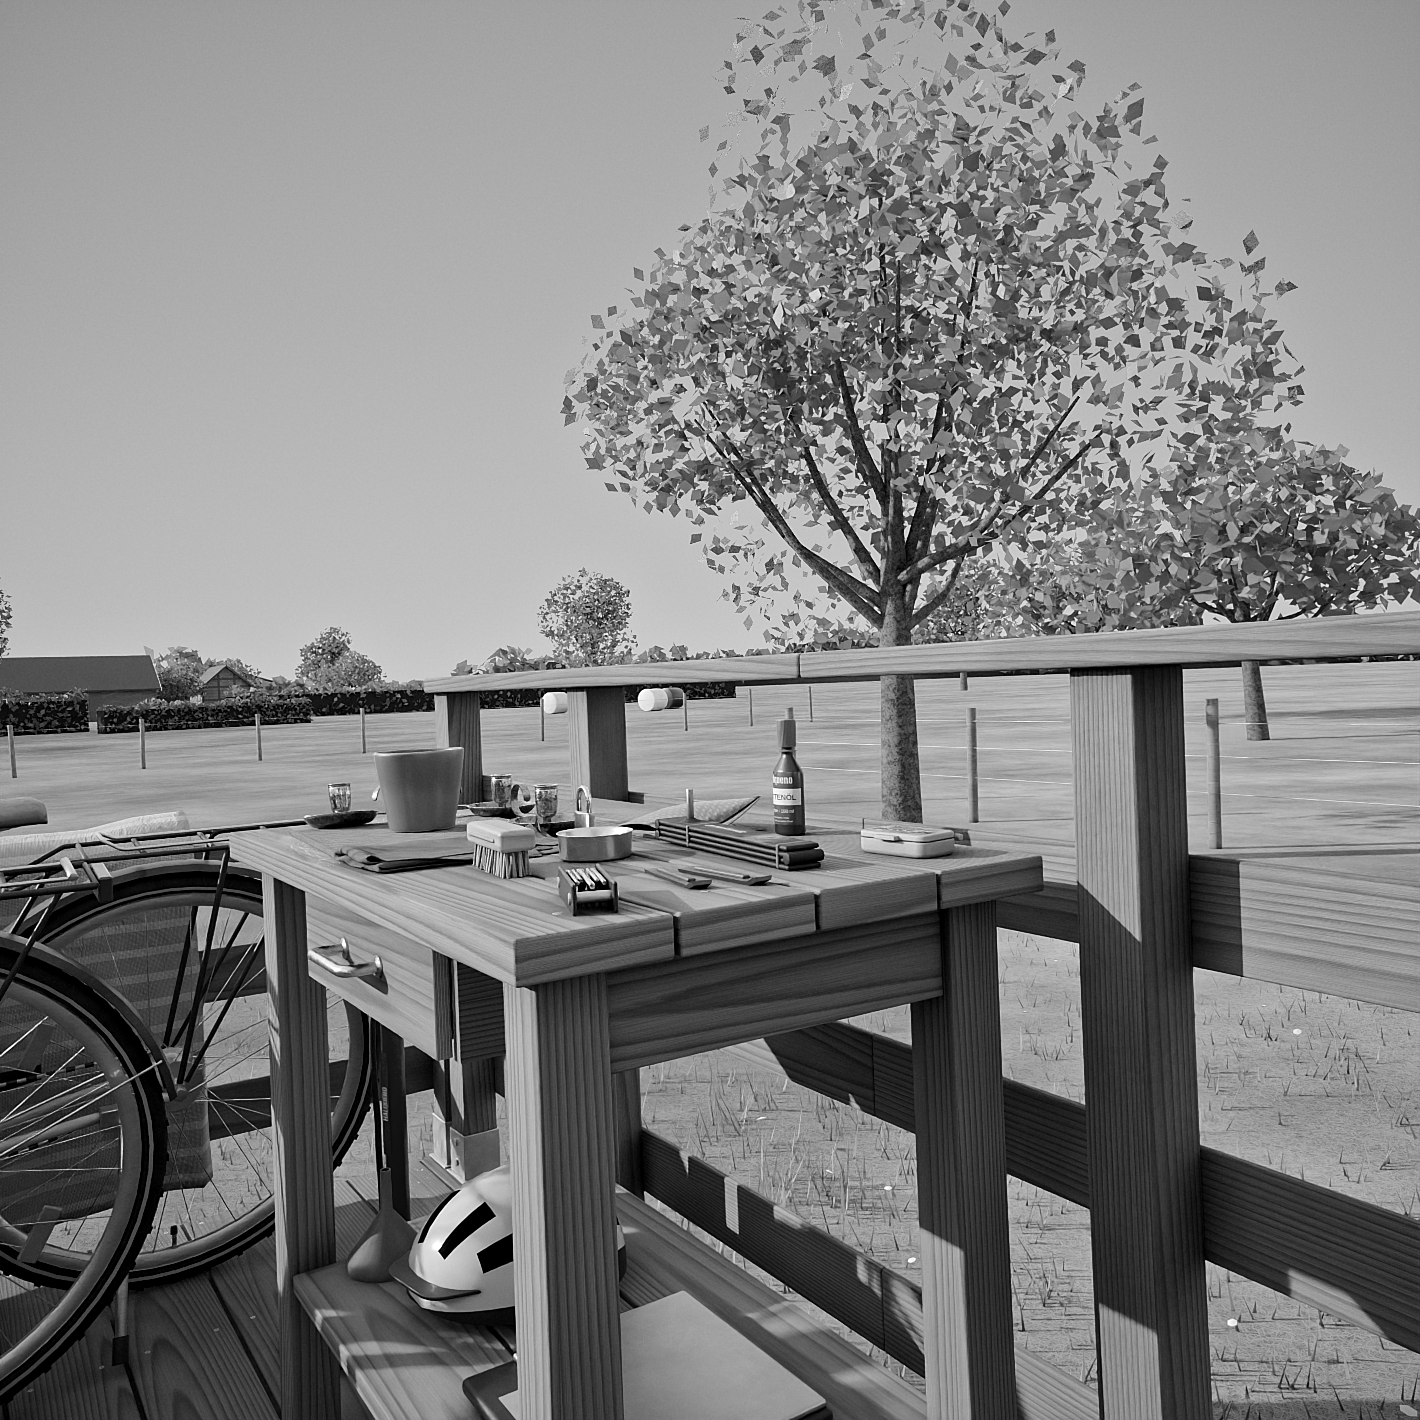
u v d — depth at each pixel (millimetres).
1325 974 984
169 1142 2066
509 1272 1370
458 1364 1314
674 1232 1599
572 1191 892
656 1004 945
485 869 1148
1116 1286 1088
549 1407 885
